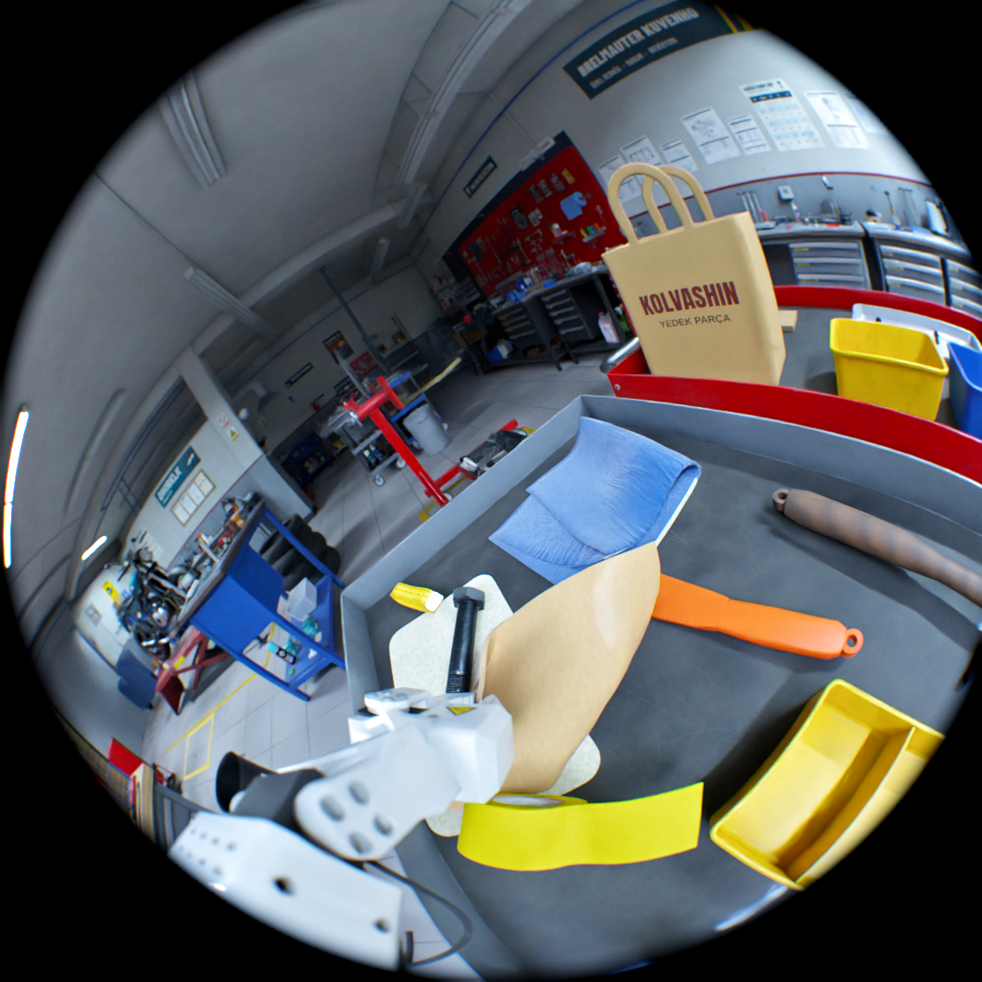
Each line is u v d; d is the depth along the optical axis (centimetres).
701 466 29.1
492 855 6.9
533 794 13.0
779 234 89.9
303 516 406.5
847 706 6.2
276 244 247.5
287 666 138.1
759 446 24.8
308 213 235.1
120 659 170.3
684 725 13.1
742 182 107.3
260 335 473.3
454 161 277.8
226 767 54.0
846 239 57.0
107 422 162.0
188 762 91.7
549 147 190.7
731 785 8.1
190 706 169.6
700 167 121.6
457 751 8.4
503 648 20.7
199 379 285.4
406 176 223.0
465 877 8.2
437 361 768.0
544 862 6.4
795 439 20.5
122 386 166.4
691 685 15.0
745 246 21.6
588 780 13.0
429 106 120.8
